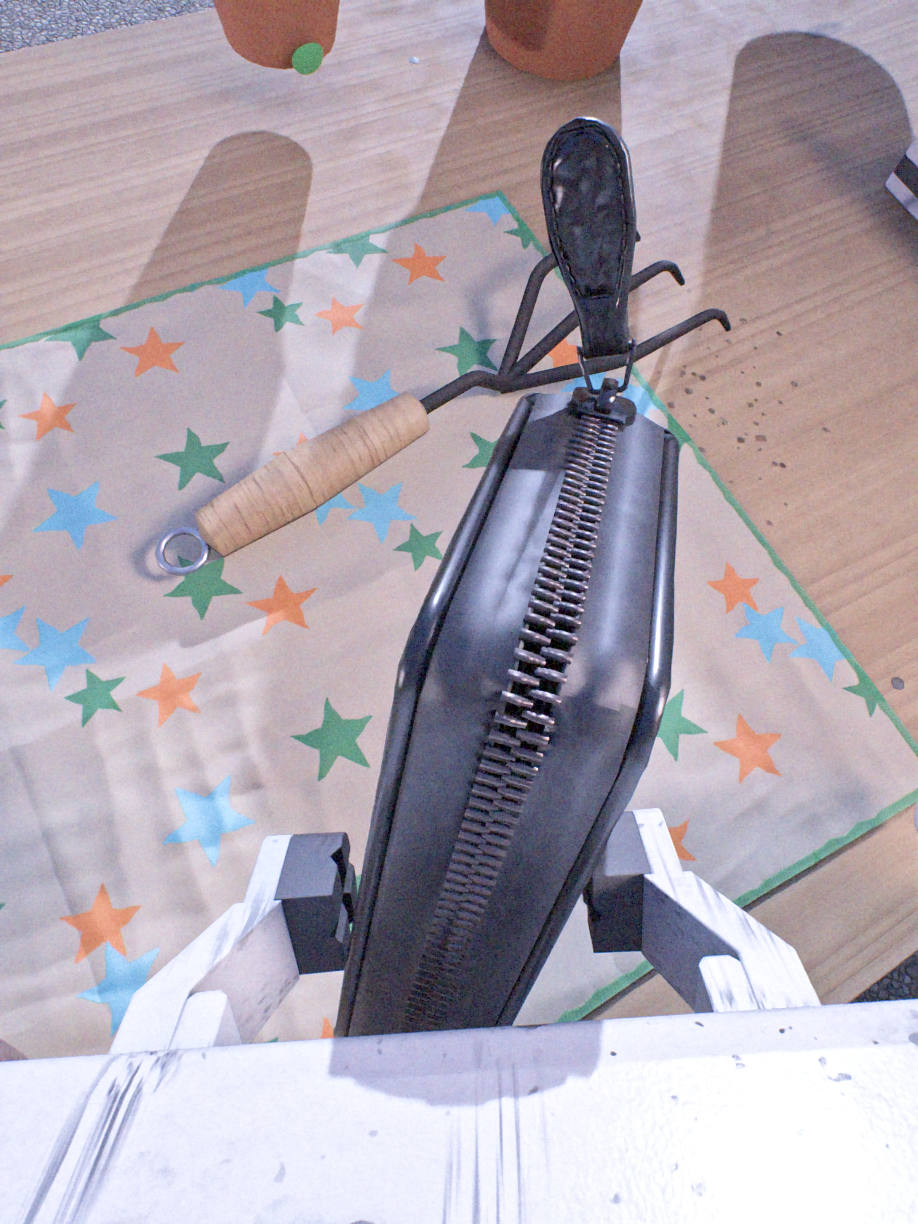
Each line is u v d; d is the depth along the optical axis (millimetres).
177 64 476
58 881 291
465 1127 82
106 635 331
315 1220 75
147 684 322
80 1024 275
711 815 328
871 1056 85
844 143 515
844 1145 78
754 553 381
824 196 492
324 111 474
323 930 128
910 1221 72
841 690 357
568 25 473
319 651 337
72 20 1603
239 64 482
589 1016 295
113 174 436
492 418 396
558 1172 77
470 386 370
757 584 374
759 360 433
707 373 425
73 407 372
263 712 325
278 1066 90
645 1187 76
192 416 378
